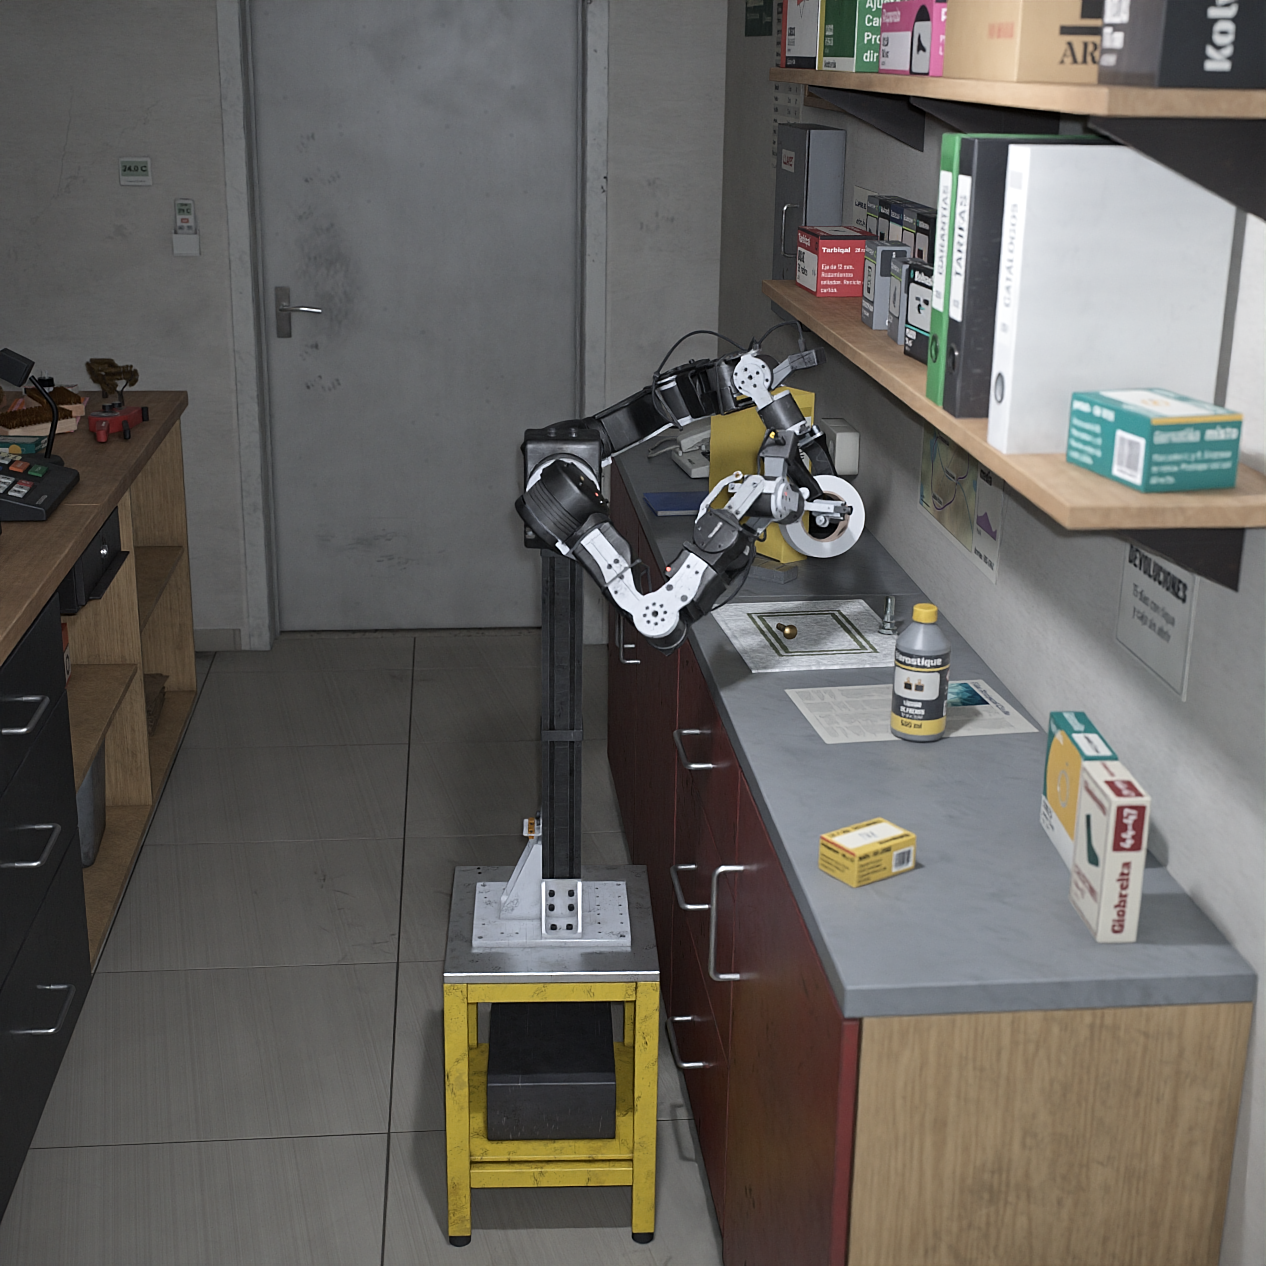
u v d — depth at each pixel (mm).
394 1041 3329
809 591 3011
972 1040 1769
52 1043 2938
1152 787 2046
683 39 5046
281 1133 3039
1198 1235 1869
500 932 2716
